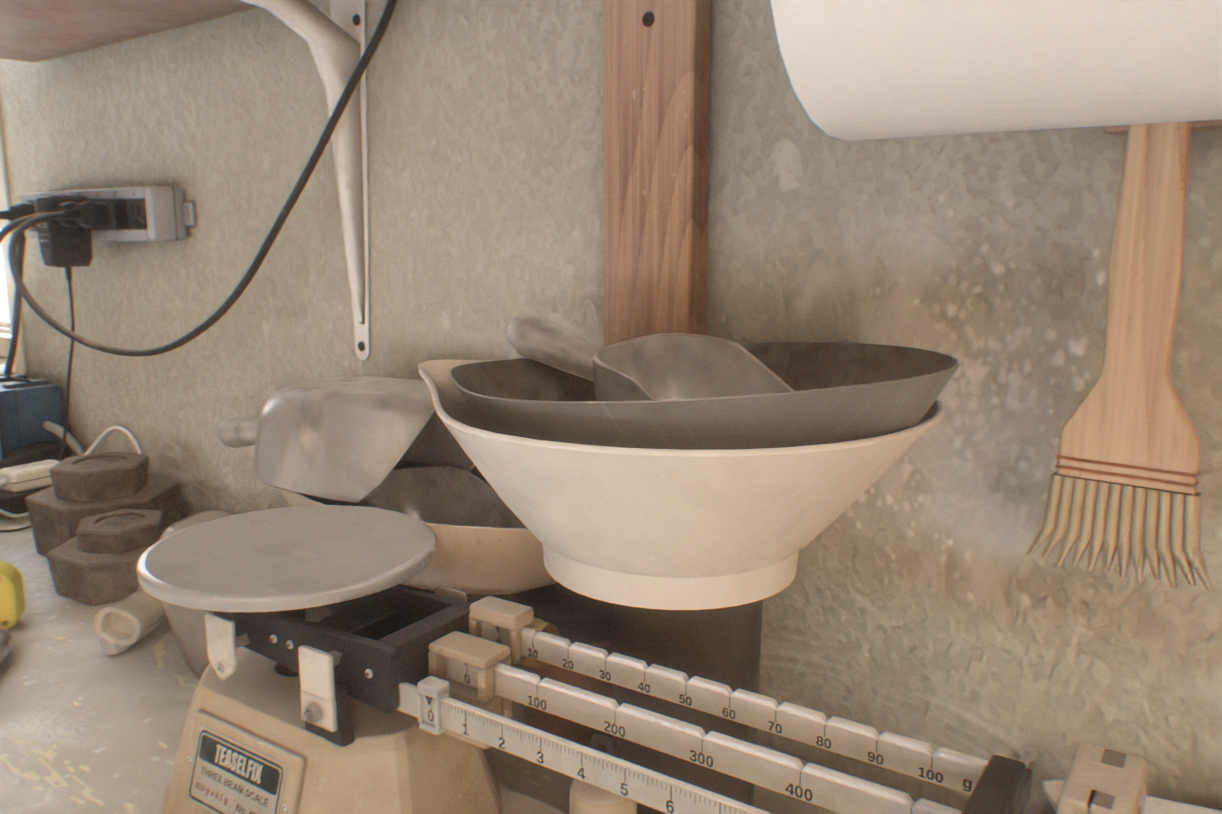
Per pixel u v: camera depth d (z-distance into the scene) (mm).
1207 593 441
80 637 761
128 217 948
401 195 748
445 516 715
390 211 759
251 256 889
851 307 530
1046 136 456
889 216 509
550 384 558
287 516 558
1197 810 426
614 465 359
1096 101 246
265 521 549
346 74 749
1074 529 412
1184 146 368
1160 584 453
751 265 565
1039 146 459
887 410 370
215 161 905
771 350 535
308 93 803
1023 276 472
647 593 422
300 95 810
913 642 534
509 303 692
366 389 662
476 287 711
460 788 474
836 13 259
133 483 939
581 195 637
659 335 507
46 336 1197
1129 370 390
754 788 556
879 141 507
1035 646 493
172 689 676
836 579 558
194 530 533
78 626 782
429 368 562
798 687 585
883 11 252
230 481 969
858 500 543
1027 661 496
